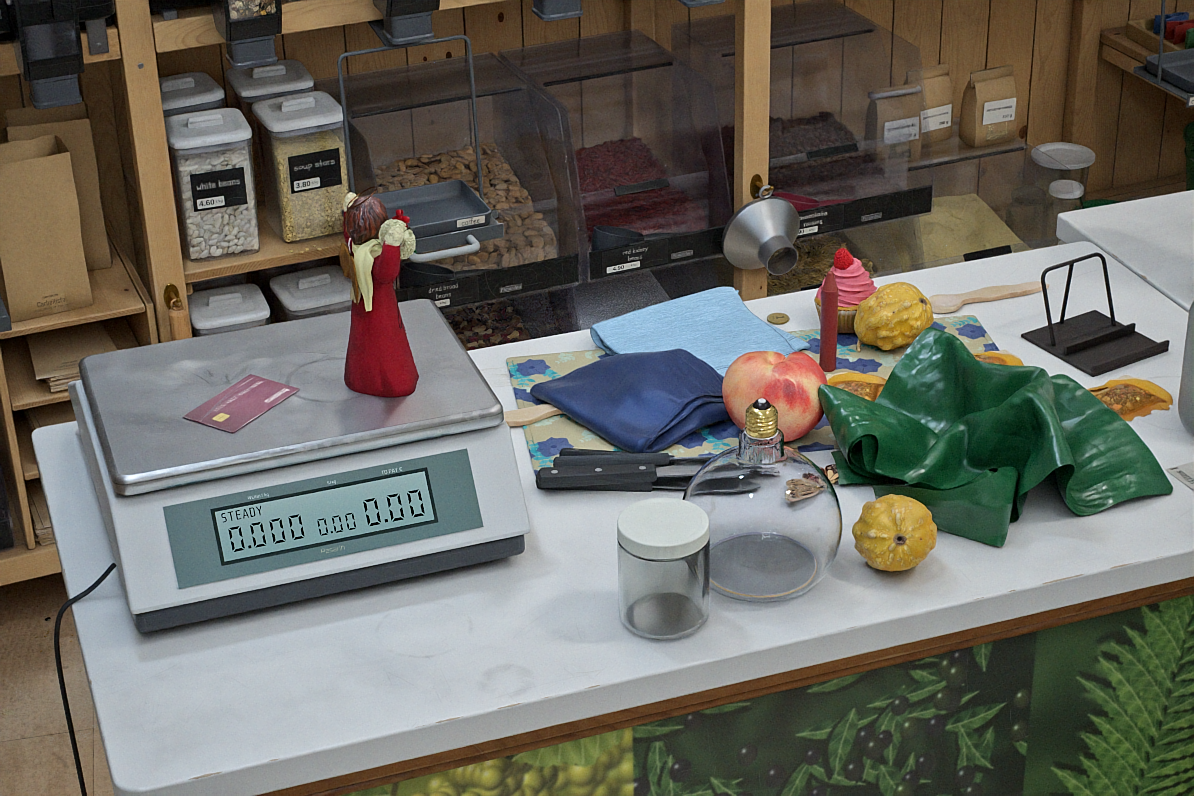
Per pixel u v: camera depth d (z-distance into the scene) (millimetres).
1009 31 3869
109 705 1617
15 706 3007
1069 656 1862
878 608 1708
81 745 2924
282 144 3012
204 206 2945
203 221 2967
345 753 1574
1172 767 1971
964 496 1773
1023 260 2281
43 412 3073
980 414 1868
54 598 3248
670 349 2073
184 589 1671
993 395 1913
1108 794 1958
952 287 2226
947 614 1714
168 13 2779
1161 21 3327
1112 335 2100
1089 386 2028
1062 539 1791
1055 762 1916
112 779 1543
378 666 1654
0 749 2921
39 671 3080
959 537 1798
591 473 1863
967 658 1821
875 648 1704
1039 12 3876
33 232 2872
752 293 3332
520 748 1689
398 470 1728
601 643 1674
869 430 1851
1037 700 1873
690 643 1671
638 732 1735
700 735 1759
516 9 3470
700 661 1651
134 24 2764
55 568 3068
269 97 3086
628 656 1658
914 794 1873
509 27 3480
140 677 1648
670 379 1978
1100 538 1791
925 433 1918
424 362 1813
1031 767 1908
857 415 1872
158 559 1669
